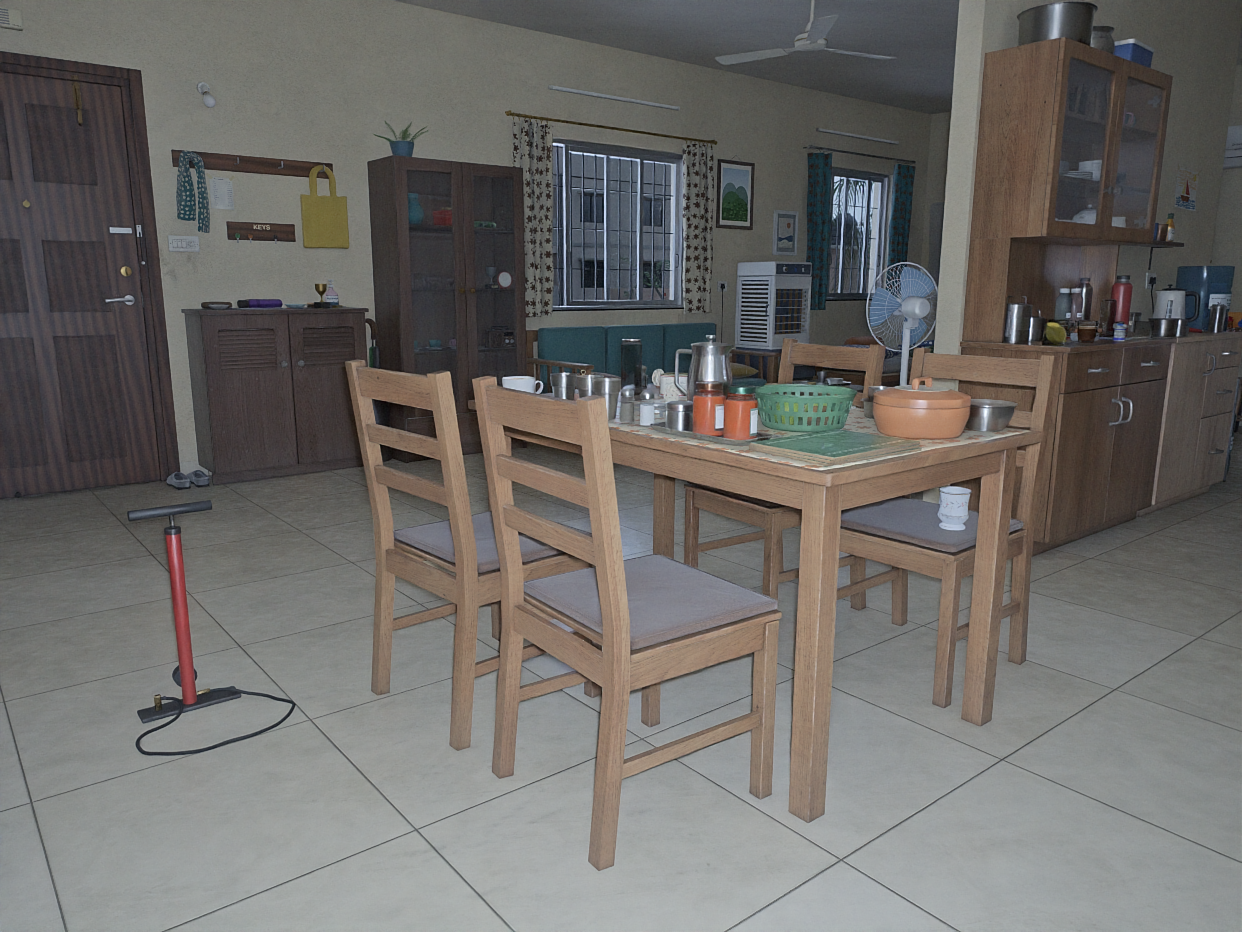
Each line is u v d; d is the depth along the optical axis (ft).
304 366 16.601
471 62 18.932
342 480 16.573
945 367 8.850
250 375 16.024
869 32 19.794
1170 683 8.215
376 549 7.756
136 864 5.602
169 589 10.637
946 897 5.327
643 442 6.702
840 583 10.941
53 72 14.453
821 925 5.090
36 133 14.439
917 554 7.739
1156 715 7.600
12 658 8.667
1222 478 15.672
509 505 6.173
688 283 23.468
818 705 5.898
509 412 5.754
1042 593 10.611
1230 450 17.230
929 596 10.494
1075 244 13.582
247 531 13.139
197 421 16.453
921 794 6.406
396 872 5.535
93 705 7.709
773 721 6.262
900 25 19.254
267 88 16.509
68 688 8.030
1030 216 11.490
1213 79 16.318
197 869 5.557
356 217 17.926
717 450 6.130
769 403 7.408
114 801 6.282
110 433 15.787
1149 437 13.383
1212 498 15.416
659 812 6.175
